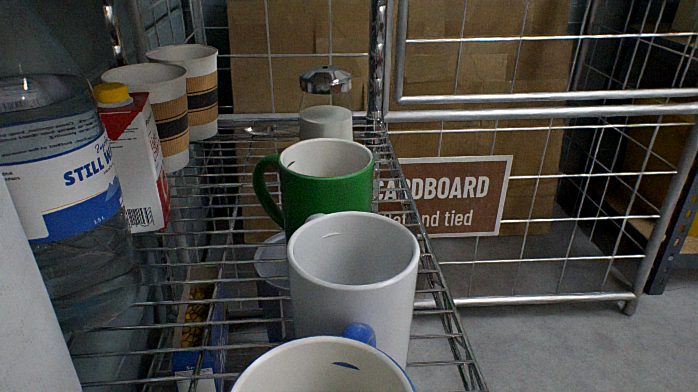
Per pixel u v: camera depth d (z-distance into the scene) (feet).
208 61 2.074
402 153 4.014
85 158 1.039
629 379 3.275
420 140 3.992
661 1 4.243
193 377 1.080
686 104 2.949
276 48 3.792
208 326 1.228
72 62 2.120
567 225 4.449
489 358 3.411
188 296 2.773
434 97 2.811
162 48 2.199
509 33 3.882
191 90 2.079
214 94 2.178
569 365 3.367
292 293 0.960
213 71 2.129
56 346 0.811
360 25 3.785
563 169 4.638
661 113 2.952
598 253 4.082
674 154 3.916
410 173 3.039
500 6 3.813
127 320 2.620
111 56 2.238
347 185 1.239
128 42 2.778
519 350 3.476
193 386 1.072
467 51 3.875
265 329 3.640
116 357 2.470
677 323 3.726
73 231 1.064
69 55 2.097
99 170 1.081
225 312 2.803
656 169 4.141
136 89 1.719
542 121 4.018
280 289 2.243
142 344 2.839
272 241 2.600
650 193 4.249
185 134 1.926
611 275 3.834
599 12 4.238
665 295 3.996
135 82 1.946
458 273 3.842
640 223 4.191
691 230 3.979
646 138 4.226
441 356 3.422
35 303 0.751
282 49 3.797
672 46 3.666
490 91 3.920
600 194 4.625
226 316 2.837
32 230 1.024
